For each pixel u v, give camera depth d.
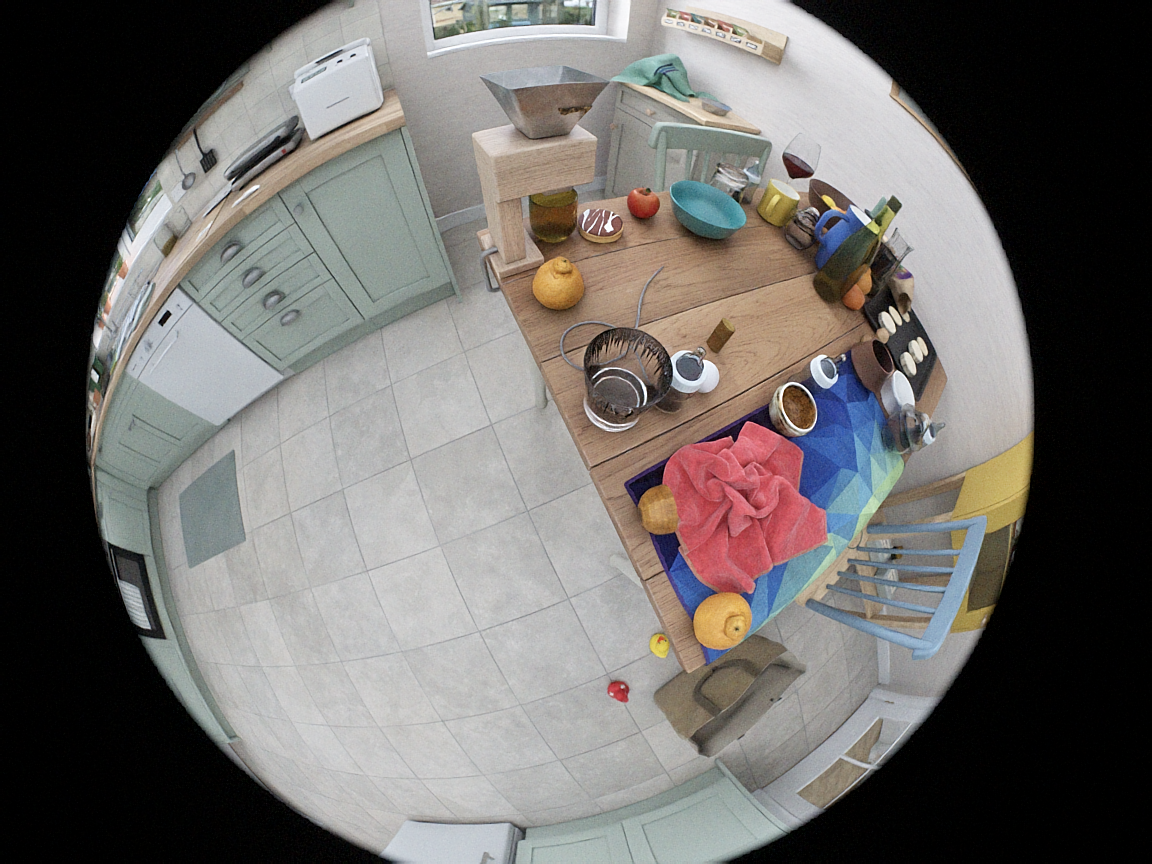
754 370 0.438
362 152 0.580
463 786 0.676
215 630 0.767
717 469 0.356
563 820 0.601
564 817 0.611
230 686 0.633
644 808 0.583
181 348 0.611
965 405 0.410
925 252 0.404
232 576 0.914
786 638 0.913
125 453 0.526
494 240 0.471
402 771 0.674
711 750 0.518
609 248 0.508
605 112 1.179
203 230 0.439
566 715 0.847
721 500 0.363
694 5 0.387
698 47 0.613
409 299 1.284
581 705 0.863
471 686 0.880
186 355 0.652
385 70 0.591
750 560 0.343
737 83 0.639
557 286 0.407
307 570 0.984
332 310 1.042
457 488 1.124
